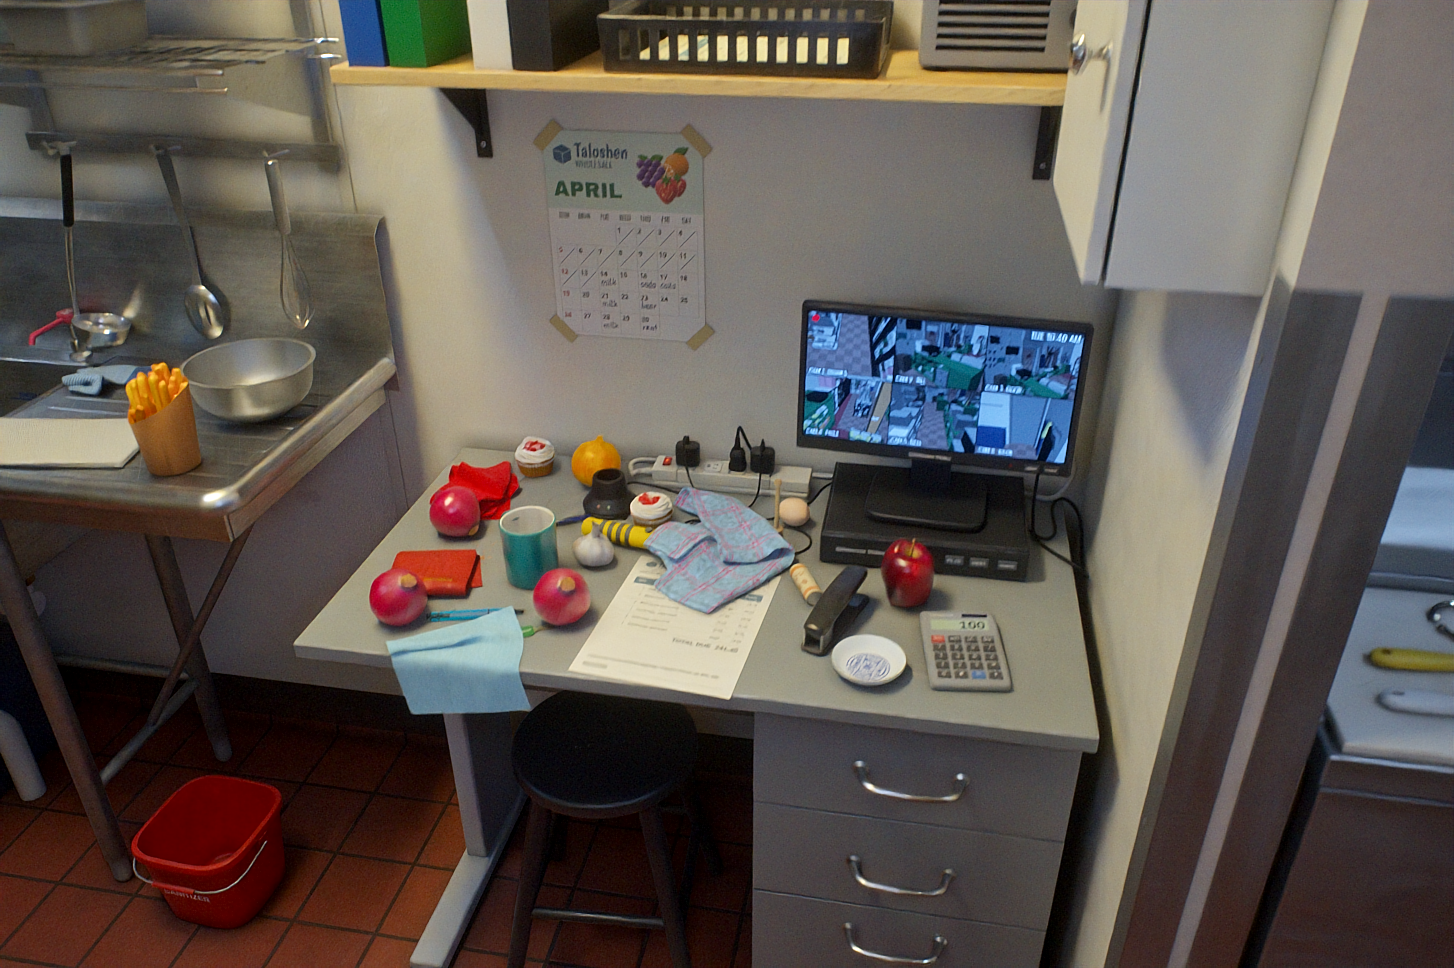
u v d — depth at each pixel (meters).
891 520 1.615
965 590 1.561
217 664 2.357
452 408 1.935
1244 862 1.140
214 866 1.838
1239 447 0.956
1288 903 1.164
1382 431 0.895
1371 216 0.819
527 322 1.826
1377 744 1.055
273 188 1.704
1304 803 1.121
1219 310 1.065
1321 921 1.168
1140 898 1.191
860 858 1.490
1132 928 1.215
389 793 2.228
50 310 1.931
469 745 1.898
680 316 1.770
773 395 1.810
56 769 2.290
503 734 2.059
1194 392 1.134
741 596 1.548
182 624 2.126
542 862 1.719
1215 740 1.073
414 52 1.372
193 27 1.685
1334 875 1.134
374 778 2.265
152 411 1.513
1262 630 1.004
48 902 1.994
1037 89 1.253
